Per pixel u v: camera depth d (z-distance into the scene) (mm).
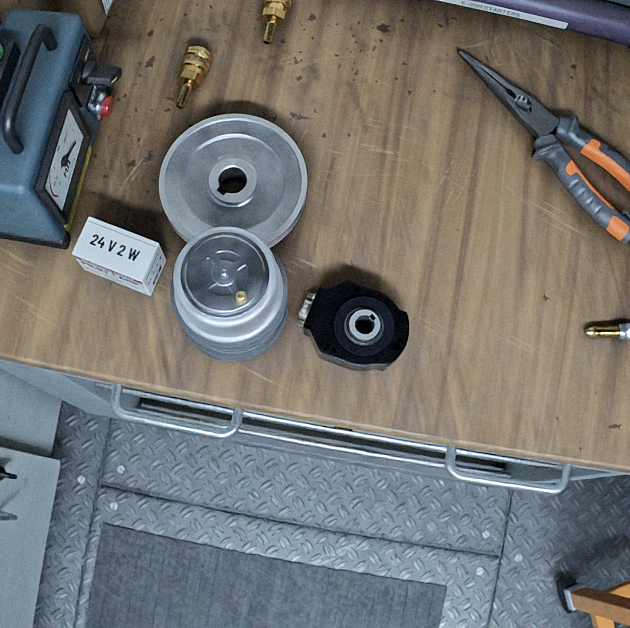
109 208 758
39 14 646
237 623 1512
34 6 752
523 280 757
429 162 777
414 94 792
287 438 1449
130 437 1583
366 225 762
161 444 1582
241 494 1568
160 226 756
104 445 1577
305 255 754
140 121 777
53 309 736
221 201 732
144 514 1553
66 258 747
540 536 1568
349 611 1524
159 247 707
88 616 1502
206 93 785
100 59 790
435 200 770
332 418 725
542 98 797
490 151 782
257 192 739
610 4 782
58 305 737
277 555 1546
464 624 1528
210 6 806
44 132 629
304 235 758
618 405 735
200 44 796
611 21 779
